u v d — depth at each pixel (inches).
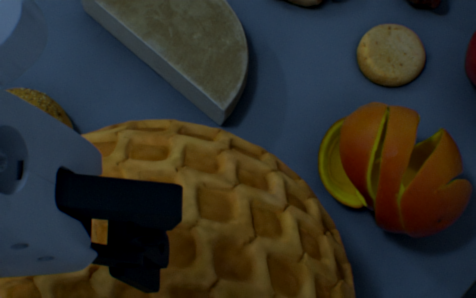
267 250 19.27
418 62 27.12
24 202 11.31
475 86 27.37
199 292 18.43
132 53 27.01
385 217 23.68
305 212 20.99
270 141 26.30
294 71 27.15
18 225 11.25
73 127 26.07
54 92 26.41
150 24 26.07
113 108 26.35
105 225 18.91
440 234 25.63
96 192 12.32
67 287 18.48
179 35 26.03
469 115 27.01
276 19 27.73
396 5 28.18
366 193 23.67
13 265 12.43
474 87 27.35
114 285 18.17
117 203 12.36
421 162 25.61
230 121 26.44
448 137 23.72
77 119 26.16
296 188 21.18
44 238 11.76
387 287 24.99
